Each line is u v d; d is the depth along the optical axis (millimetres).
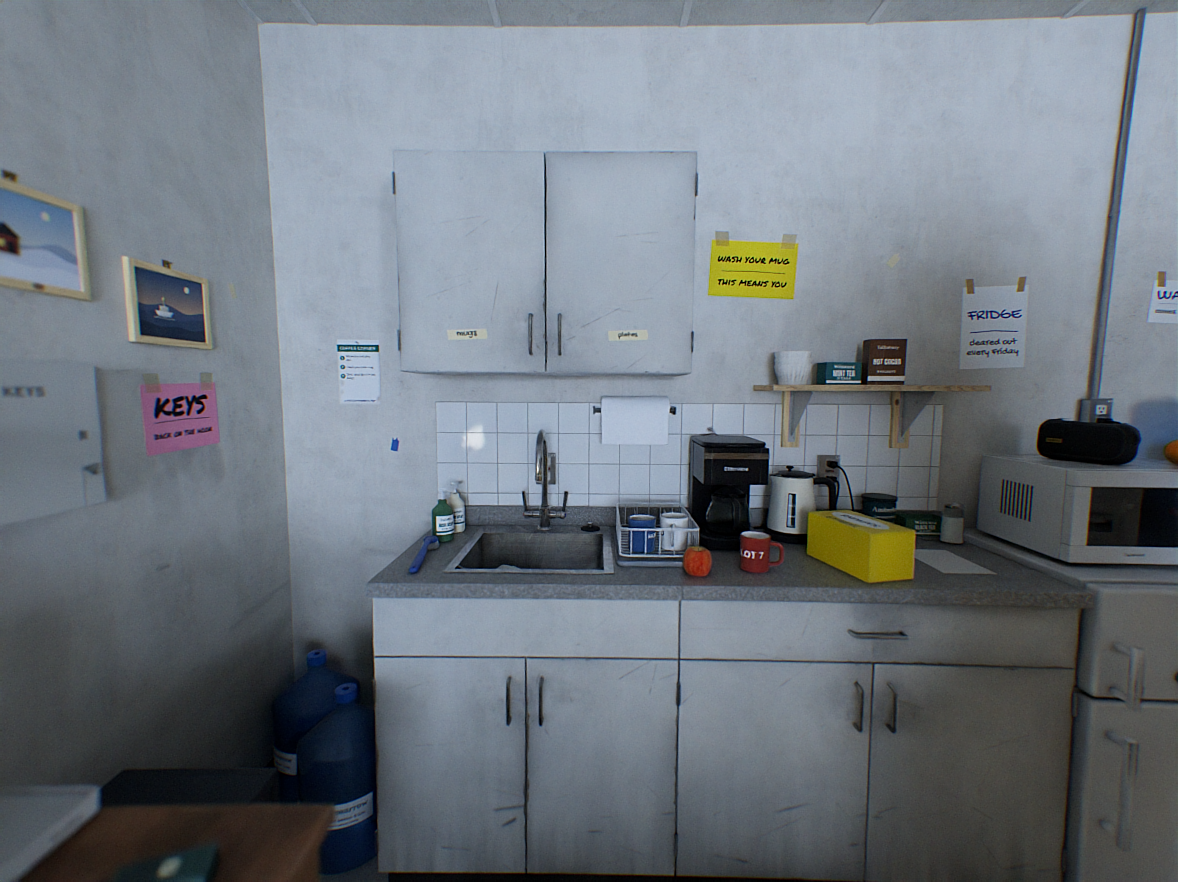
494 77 1841
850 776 1441
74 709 1214
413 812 1466
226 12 1686
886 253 1881
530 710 1435
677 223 1547
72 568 1201
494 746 1446
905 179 1857
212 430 1609
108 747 1298
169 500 1457
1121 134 1823
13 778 1098
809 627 1404
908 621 1399
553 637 1415
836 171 1857
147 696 1401
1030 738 1424
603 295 1569
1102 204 1858
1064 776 1433
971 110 1834
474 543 1718
